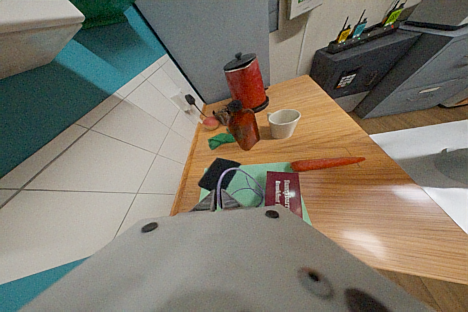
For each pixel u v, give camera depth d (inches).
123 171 9.85
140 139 11.75
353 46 31.28
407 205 7.79
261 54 18.52
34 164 6.14
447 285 21.18
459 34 21.73
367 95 40.68
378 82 36.35
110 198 8.74
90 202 7.76
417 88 31.88
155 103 14.38
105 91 10.05
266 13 14.37
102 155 8.77
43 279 5.99
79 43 9.04
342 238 8.00
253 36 16.47
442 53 24.24
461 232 6.52
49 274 6.17
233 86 15.94
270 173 9.74
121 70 11.65
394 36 27.98
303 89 18.59
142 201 10.83
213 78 22.52
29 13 3.98
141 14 15.46
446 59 25.23
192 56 19.05
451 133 13.57
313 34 34.81
